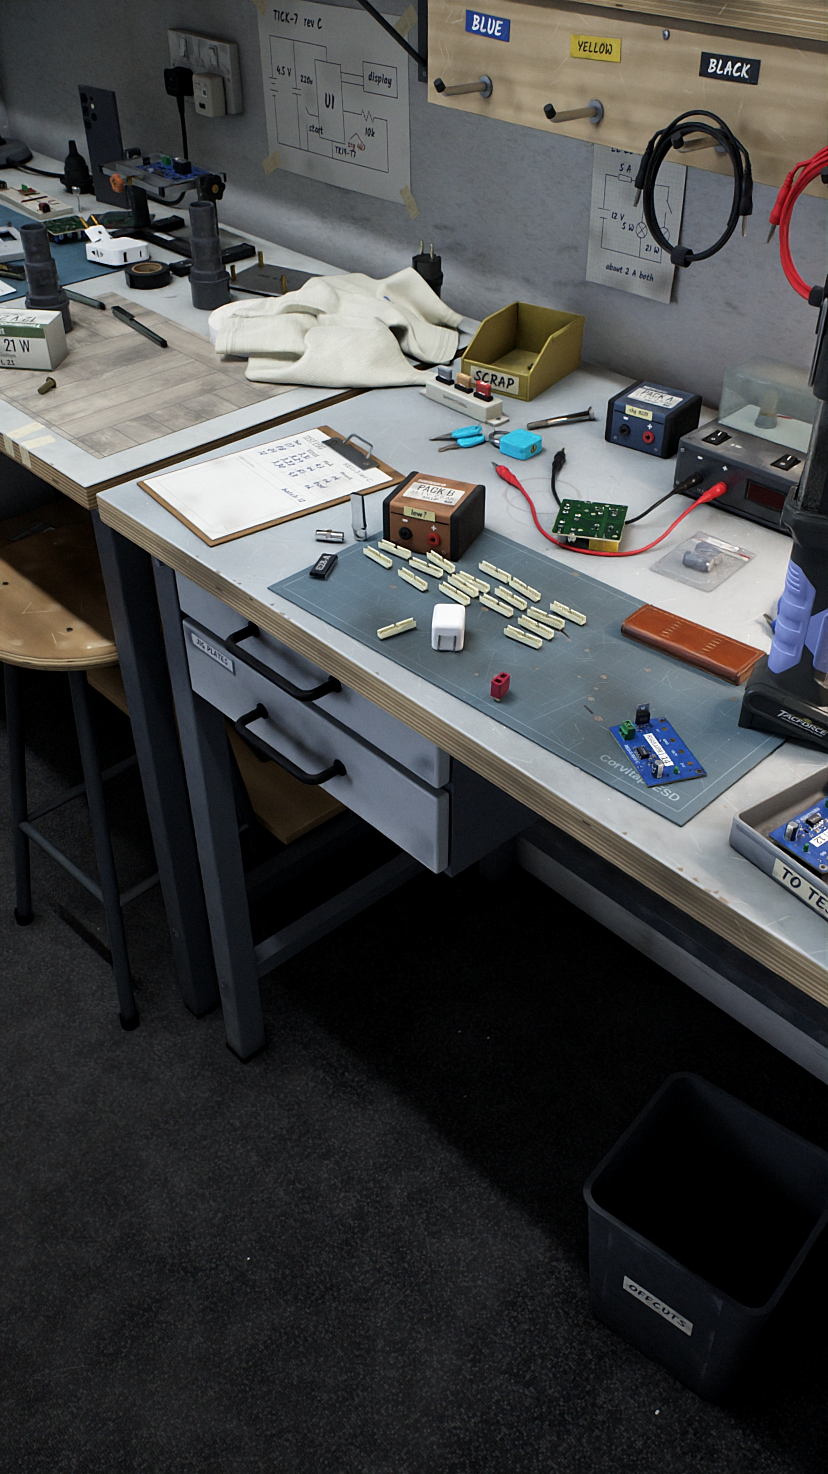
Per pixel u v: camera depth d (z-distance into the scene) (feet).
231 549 3.799
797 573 2.817
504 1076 5.773
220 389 4.708
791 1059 5.836
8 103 7.452
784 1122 5.576
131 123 6.602
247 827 6.072
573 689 3.222
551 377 4.685
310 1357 4.794
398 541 3.759
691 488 3.992
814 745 3.049
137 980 6.234
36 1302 4.972
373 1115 5.618
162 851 5.375
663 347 4.670
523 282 5.045
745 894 2.664
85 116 6.304
